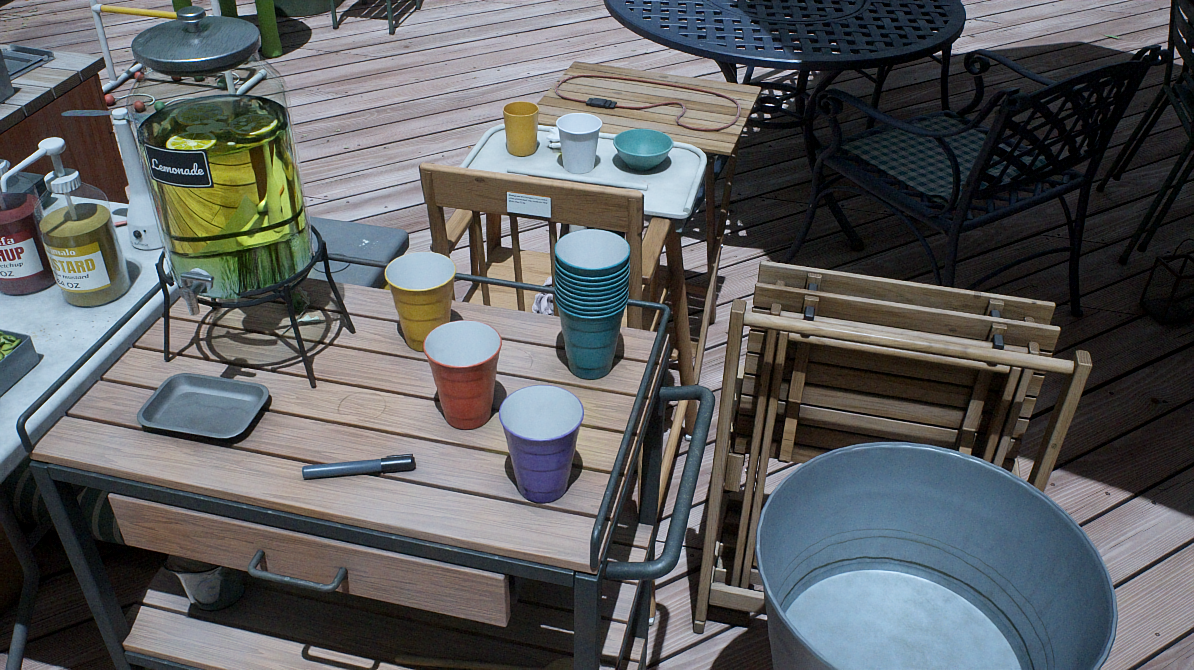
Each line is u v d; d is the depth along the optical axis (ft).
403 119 13.160
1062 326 9.816
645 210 6.370
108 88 13.638
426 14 16.233
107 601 4.780
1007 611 5.095
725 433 5.840
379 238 8.018
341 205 11.380
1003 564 5.087
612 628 5.088
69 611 6.925
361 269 7.664
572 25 15.969
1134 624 7.015
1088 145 8.944
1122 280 10.532
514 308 6.687
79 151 7.838
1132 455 8.386
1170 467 8.276
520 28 15.818
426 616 5.123
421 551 3.963
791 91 11.329
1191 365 9.368
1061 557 4.772
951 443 5.964
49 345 5.314
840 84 14.340
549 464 3.876
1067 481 8.131
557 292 4.444
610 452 4.286
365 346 4.827
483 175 5.544
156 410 4.409
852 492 5.214
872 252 10.815
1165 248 11.016
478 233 5.856
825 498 5.159
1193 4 10.451
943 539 5.273
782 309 5.710
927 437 5.979
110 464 4.164
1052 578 4.825
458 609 4.100
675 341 7.760
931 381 5.764
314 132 12.815
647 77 8.518
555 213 5.599
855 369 5.837
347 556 4.070
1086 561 4.614
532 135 6.820
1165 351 9.528
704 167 6.781
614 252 4.494
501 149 6.969
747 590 6.662
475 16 16.199
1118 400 8.948
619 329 4.560
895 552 5.391
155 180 4.007
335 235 8.041
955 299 5.684
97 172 8.078
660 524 7.685
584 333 4.459
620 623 5.114
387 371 4.682
